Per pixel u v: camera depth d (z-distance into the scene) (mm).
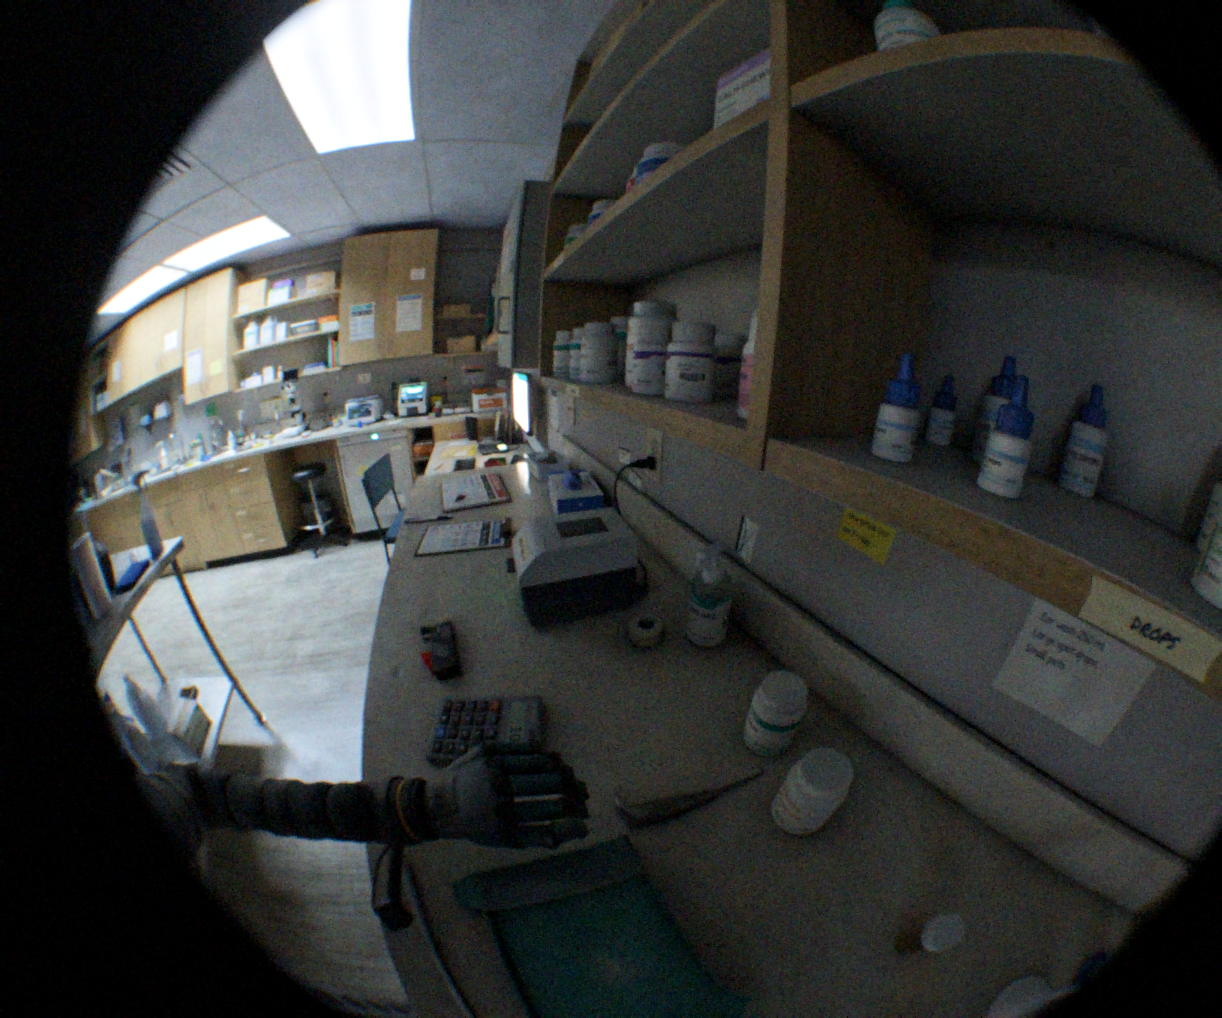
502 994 78
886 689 364
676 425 304
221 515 1337
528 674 456
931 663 337
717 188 275
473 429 2415
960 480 166
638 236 429
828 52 129
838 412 250
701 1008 93
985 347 248
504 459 1747
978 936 103
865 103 118
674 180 263
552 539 548
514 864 194
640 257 536
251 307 1261
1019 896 123
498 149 1232
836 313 217
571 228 603
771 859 247
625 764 349
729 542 630
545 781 213
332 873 355
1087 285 151
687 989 111
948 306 267
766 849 258
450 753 301
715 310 555
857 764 349
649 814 278
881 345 256
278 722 745
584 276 672
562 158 582
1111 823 98
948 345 278
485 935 132
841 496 179
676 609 634
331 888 301
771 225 179
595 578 569
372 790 171
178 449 1090
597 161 486
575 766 337
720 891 215
